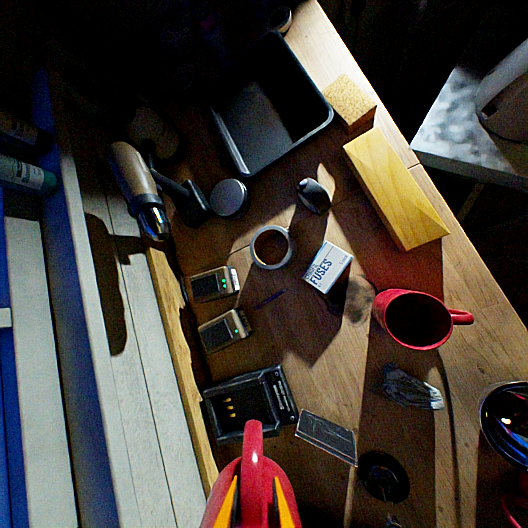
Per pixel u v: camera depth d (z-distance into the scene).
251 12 0.534
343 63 0.437
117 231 0.450
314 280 0.389
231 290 0.437
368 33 0.865
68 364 0.277
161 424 0.367
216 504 0.144
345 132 0.418
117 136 0.569
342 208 0.411
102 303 0.362
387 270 0.374
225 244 0.498
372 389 0.365
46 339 0.282
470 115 0.468
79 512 0.246
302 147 0.452
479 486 0.307
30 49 0.442
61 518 0.233
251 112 0.503
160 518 0.310
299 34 0.480
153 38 0.654
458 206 1.070
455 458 0.319
